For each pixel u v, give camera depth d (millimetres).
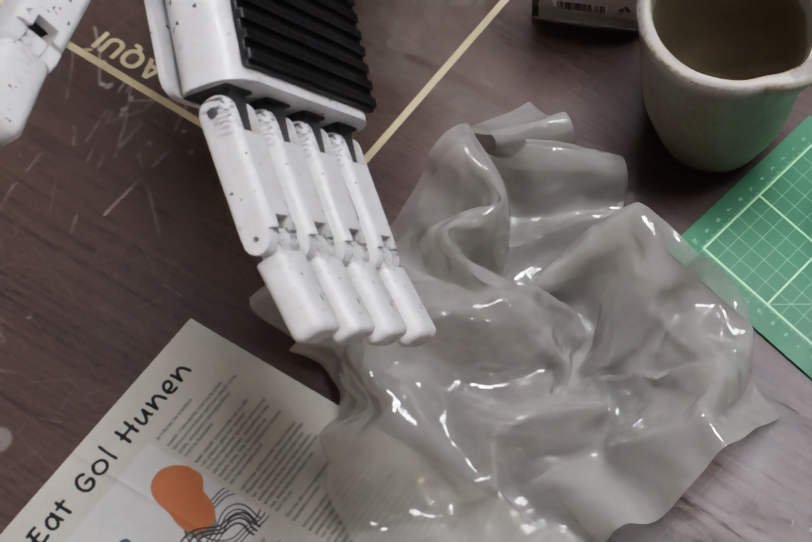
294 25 398
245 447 575
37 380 569
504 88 683
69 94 630
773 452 627
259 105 389
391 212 639
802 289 666
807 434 635
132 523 552
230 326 598
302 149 403
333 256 391
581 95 691
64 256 595
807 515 617
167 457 567
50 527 545
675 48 665
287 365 595
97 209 608
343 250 397
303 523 567
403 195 644
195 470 567
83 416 567
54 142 618
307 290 357
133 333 587
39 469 554
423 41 685
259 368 592
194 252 609
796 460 628
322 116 416
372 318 393
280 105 394
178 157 628
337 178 409
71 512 549
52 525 545
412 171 651
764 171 692
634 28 713
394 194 644
